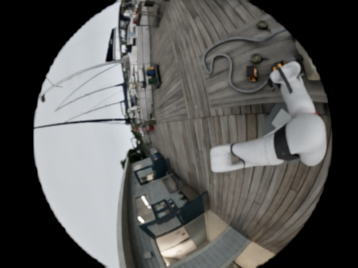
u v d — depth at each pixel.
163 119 3.790
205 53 0.481
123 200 2.839
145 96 4.406
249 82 0.351
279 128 0.120
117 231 1.283
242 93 0.413
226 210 1.678
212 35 0.790
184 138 2.594
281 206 0.556
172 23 1.230
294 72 0.072
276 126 0.469
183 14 0.852
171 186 4.035
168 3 0.822
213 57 0.448
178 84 2.026
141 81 2.550
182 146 2.864
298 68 0.057
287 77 0.095
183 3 0.623
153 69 2.758
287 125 0.096
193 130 2.073
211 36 0.812
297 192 0.393
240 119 1.028
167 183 4.296
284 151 0.092
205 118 1.618
